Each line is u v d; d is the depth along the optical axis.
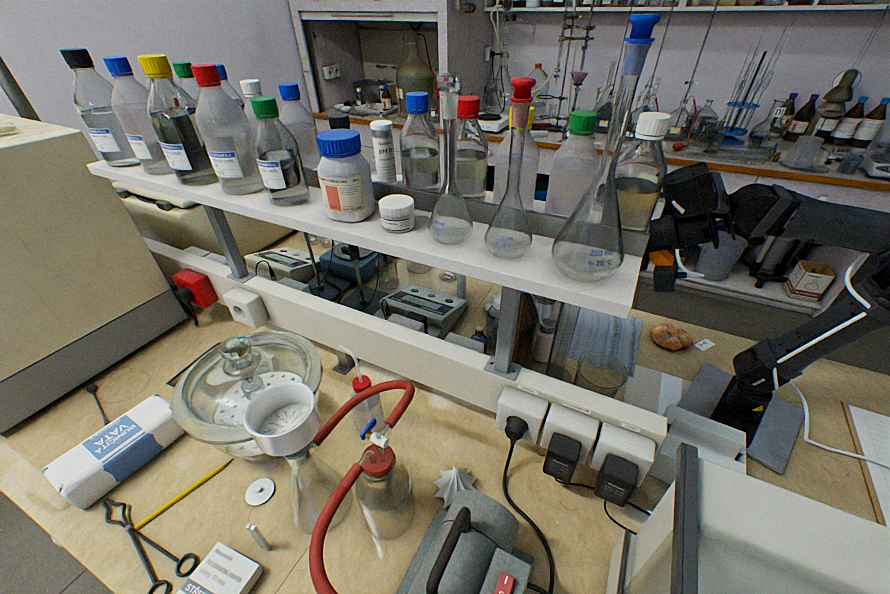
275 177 0.566
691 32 2.373
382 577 0.599
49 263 0.779
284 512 0.675
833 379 0.900
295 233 1.481
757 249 2.507
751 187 0.597
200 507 0.684
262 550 0.630
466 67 2.623
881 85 2.154
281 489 0.707
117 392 0.886
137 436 0.718
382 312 1.031
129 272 0.909
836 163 2.034
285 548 0.631
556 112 2.952
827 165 2.012
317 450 0.767
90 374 0.896
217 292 1.013
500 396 0.678
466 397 0.774
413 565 0.593
